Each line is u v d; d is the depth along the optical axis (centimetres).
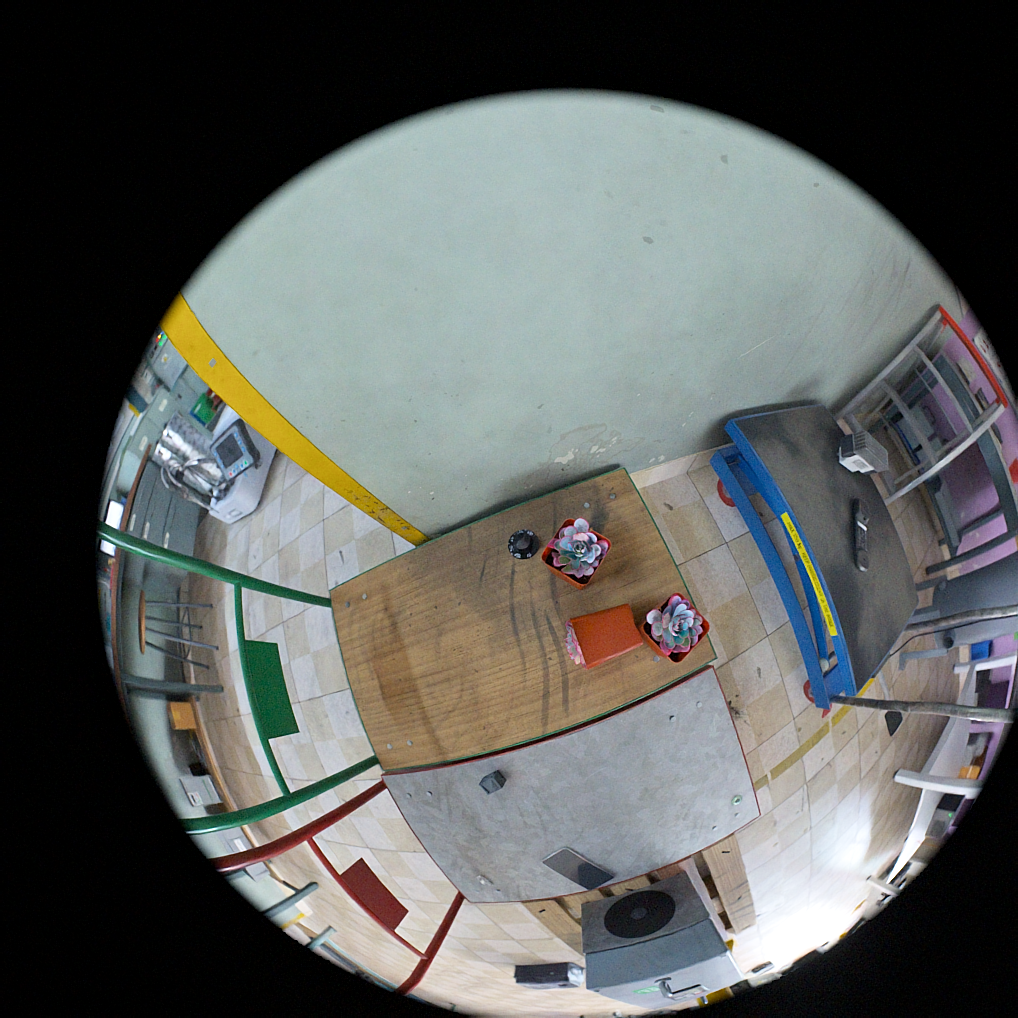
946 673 54.4
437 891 44.6
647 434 57.1
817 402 64.5
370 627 53.8
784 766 57.9
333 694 65.5
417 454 37.5
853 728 58.2
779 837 48.6
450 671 51.7
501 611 54.9
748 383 48.3
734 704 65.1
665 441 62.5
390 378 24.2
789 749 59.5
